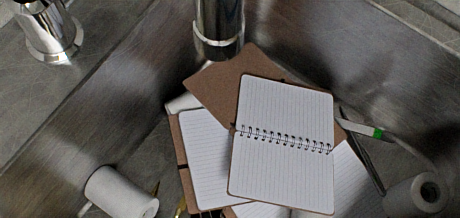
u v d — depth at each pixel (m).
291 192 0.582
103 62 0.501
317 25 0.606
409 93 0.595
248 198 0.568
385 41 0.554
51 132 0.491
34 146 0.479
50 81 0.490
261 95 0.646
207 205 0.588
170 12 0.558
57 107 0.481
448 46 0.509
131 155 0.665
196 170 0.604
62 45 0.483
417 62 0.548
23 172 0.488
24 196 0.512
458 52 0.506
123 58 0.528
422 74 0.557
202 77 0.648
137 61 0.556
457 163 0.616
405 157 0.669
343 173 0.647
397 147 0.674
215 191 0.597
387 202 0.626
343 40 0.597
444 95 0.560
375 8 0.527
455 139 0.603
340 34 0.592
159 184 0.652
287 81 0.676
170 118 0.633
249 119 0.621
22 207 0.520
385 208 0.633
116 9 0.518
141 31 0.528
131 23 0.513
